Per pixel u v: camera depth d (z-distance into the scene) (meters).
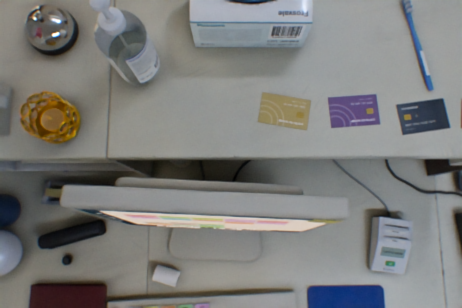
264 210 0.521
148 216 0.601
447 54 0.661
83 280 0.907
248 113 0.634
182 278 0.913
